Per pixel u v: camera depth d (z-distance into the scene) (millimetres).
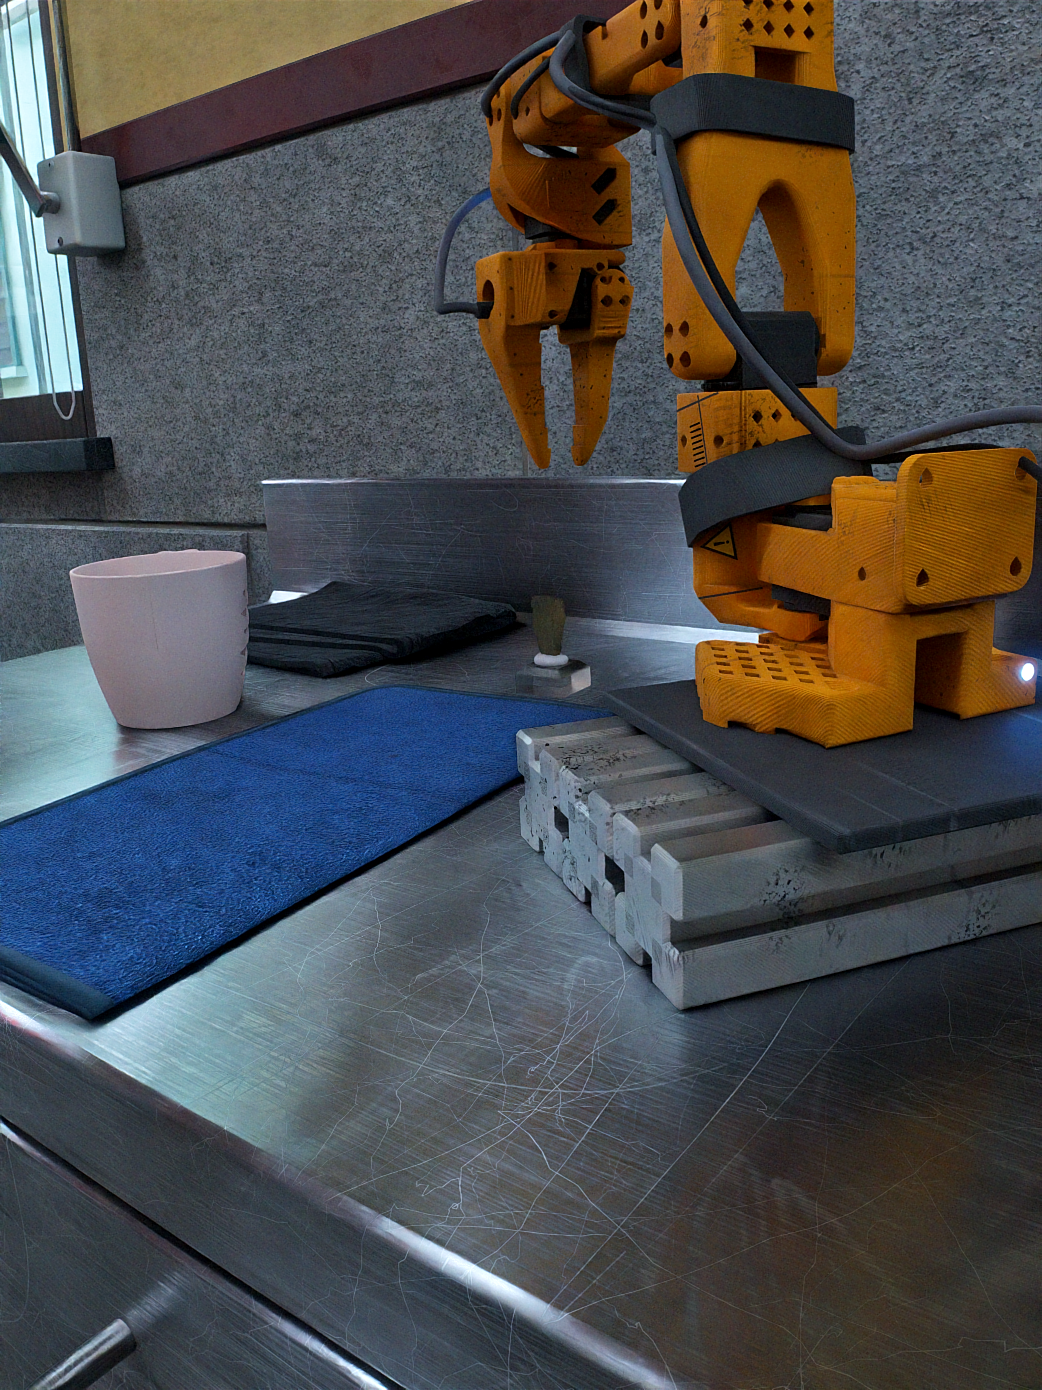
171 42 867
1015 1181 201
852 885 274
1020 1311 171
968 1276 180
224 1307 245
